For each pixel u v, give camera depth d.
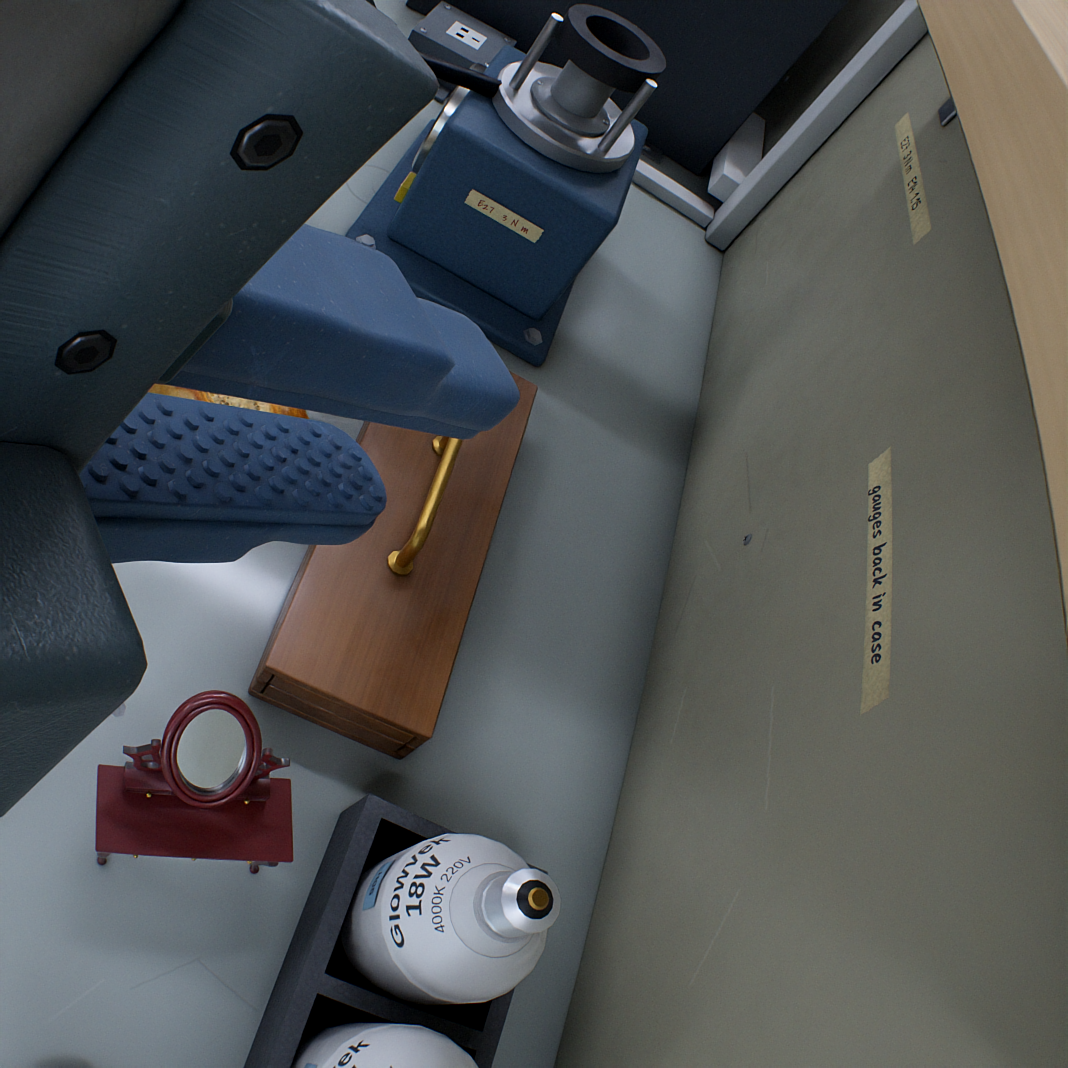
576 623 0.617
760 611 0.525
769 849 0.406
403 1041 0.340
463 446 0.581
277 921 0.439
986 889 0.280
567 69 0.610
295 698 0.479
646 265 0.851
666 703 0.574
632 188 0.909
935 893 0.301
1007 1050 0.234
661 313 0.825
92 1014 0.373
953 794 0.320
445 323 0.138
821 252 0.690
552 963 0.495
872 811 0.357
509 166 0.610
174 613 0.492
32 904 0.384
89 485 0.105
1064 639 0.304
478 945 0.358
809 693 0.441
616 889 0.511
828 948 0.336
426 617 0.511
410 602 0.511
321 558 0.498
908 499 0.441
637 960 0.452
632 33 0.607
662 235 0.891
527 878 0.347
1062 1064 0.212
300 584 0.485
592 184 0.633
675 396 0.777
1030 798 0.283
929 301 0.505
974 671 0.342
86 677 0.058
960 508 0.399
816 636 0.460
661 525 0.697
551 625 0.607
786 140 0.826
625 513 0.685
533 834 0.530
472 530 0.554
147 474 0.113
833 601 0.461
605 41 0.614
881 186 0.639
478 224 0.655
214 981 0.409
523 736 0.559
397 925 0.369
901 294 0.541
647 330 0.803
